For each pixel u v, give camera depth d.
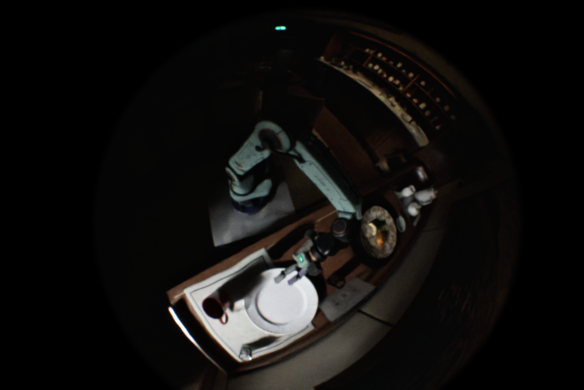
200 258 1.066
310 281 0.476
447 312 0.168
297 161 0.192
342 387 0.140
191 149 1.221
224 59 0.920
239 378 0.228
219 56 0.740
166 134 0.539
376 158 2.118
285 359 0.343
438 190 1.177
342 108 1.972
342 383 0.152
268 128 0.141
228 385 0.167
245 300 0.393
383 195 0.725
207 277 0.385
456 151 0.800
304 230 0.536
